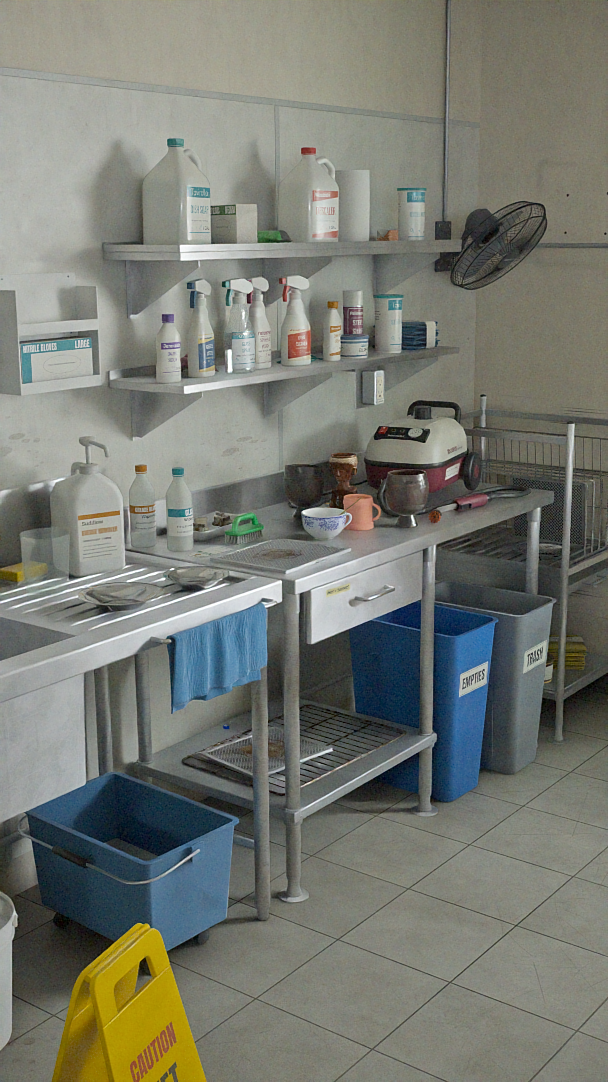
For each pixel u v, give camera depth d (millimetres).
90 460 3344
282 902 3536
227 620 3015
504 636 4221
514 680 4245
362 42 4313
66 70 3342
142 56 3543
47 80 3293
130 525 3652
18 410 3361
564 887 3604
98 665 2781
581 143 4737
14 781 2744
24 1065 2852
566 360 4933
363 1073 2816
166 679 3957
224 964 3239
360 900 3543
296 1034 2954
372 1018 3012
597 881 3635
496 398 5142
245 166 3930
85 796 3494
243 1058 2870
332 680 4537
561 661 4560
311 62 4117
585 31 4650
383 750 3898
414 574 3768
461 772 4155
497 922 3425
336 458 3915
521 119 4859
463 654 4018
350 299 4229
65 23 3319
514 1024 2985
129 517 3699
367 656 4198
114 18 3446
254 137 3944
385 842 3877
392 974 3189
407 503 3823
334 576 3435
